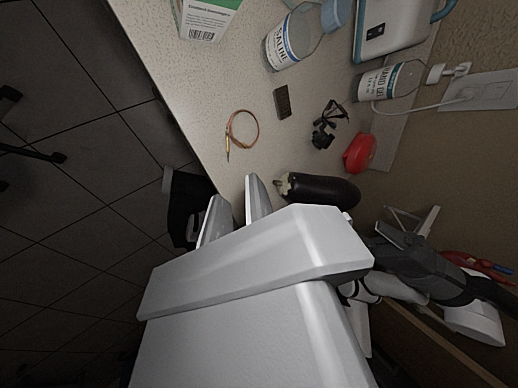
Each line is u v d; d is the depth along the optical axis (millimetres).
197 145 193
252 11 159
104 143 697
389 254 242
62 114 576
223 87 180
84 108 607
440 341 574
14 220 612
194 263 56
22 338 810
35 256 707
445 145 356
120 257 978
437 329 693
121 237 930
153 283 63
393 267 260
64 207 704
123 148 751
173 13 122
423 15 201
